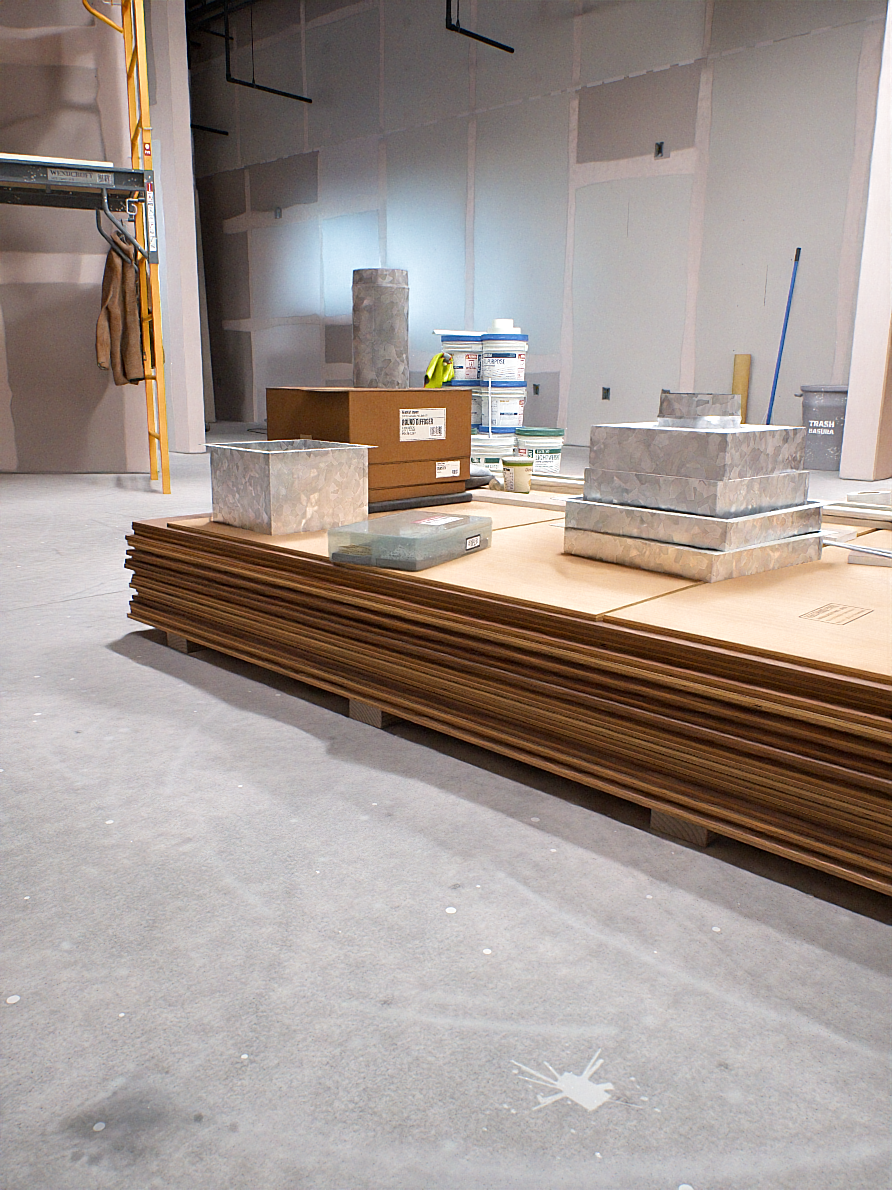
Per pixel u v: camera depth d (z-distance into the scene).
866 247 5.732
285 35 10.324
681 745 1.310
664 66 7.418
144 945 1.092
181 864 1.272
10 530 3.870
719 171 7.250
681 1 7.243
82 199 5.216
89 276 5.701
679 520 1.664
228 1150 0.807
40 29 5.388
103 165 4.760
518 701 1.518
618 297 8.023
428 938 1.111
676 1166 0.795
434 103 9.054
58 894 1.196
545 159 8.302
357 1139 0.819
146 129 4.635
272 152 10.781
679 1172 0.789
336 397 2.300
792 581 1.639
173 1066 0.903
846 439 5.993
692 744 1.297
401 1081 0.887
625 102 7.694
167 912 1.159
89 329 5.771
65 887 1.213
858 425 5.929
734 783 1.271
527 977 1.041
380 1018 0.973
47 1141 0.814
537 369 8.719
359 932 1.121
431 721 1.657
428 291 9.488
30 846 1.316
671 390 7.821
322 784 1.522
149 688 1.971
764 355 7.237
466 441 2.562
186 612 2.198
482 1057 0.919
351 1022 0.966
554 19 8.020
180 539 2.167
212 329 12.128
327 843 1.332
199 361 7.326
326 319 10.600
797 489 1.782
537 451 5.906
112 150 5.551
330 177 10.195
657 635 1.337
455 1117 0.845
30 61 5.422
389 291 2.469
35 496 4.901
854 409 5.930
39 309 5.729
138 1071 0.896
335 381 10.664
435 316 9.477
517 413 6.171
